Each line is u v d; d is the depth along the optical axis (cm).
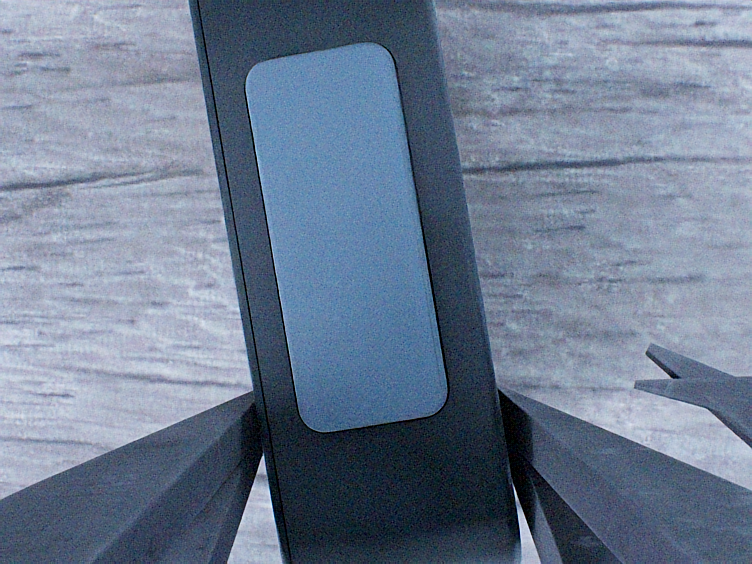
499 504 9.8
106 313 18.5
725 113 17.7
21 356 18.6
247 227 9.9
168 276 18.4
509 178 18.0
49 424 18.6
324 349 9.7
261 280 9.9
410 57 9.7
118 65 18.4
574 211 17.9
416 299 9.6
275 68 9.6
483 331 9.8
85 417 18.6
